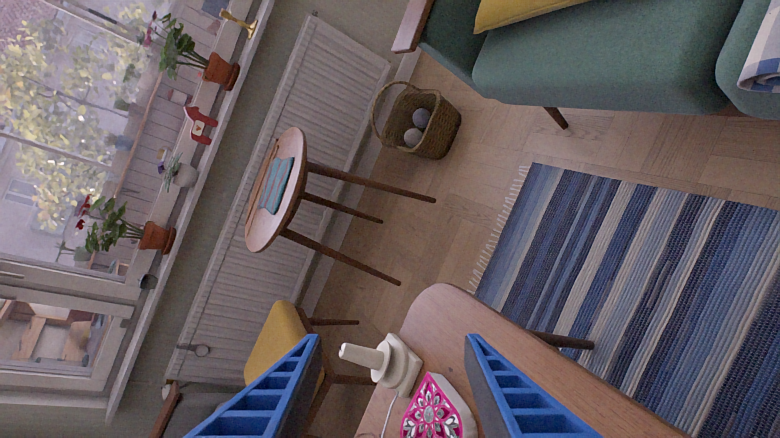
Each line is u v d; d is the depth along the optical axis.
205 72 1.759
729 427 0.795
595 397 0.505
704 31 0.621
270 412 0.110
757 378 0.785
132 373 1.914
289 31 1.858
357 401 1.727
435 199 1.705
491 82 0.989
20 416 1.750
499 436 0.109
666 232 0.983
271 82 1.876
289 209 1.314
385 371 0.734
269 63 1.853
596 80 0.756
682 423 0.853
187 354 1.928
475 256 1.446
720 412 0.812
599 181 1.157
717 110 0.688
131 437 1.985
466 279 1.447
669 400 0.882
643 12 0.703
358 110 2.017
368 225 2.072
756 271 0.832
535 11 0.836
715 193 0.931
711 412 0.822
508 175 1.435
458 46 1.035
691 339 0.883
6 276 1.625
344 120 1.990
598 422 0.494
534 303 1.205
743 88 0.542
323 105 1.933
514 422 0.106
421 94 1.767
